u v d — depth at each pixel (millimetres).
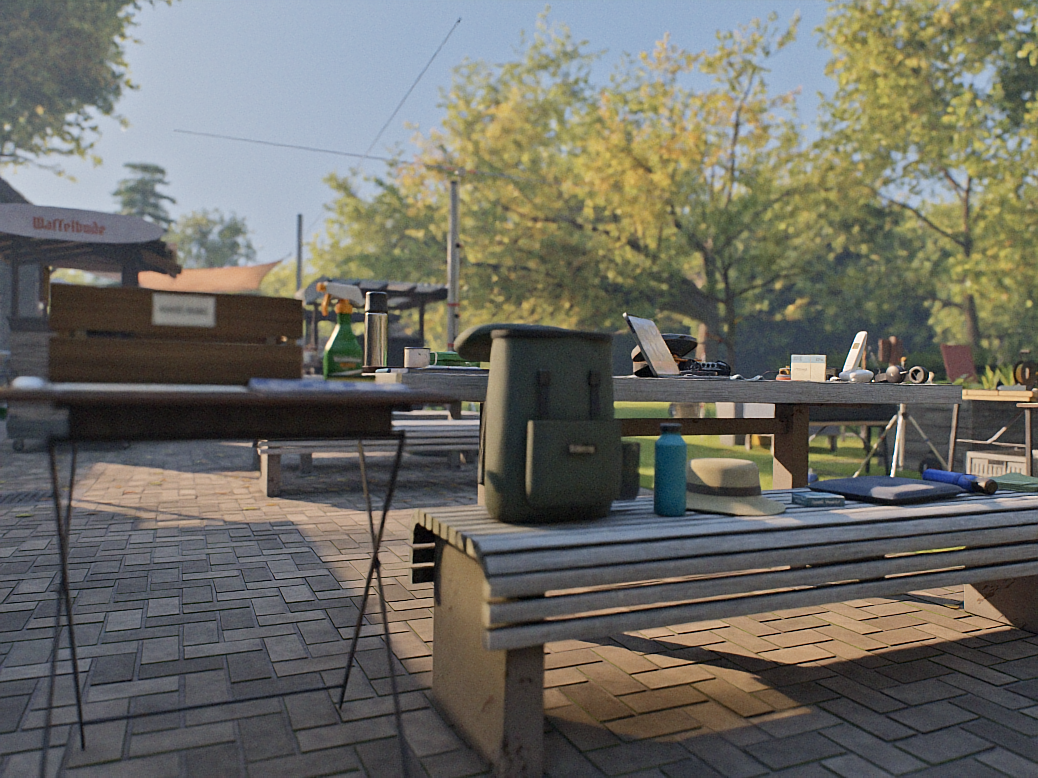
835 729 1643
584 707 1731
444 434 5090
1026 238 26202
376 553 1404
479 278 22803
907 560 1746
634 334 2373
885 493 1891
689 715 1707
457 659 1606
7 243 7597
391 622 2321
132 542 3341
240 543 3366
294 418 1169
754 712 1718
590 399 1588
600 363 1610
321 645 2107
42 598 2491
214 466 6218
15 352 6934
